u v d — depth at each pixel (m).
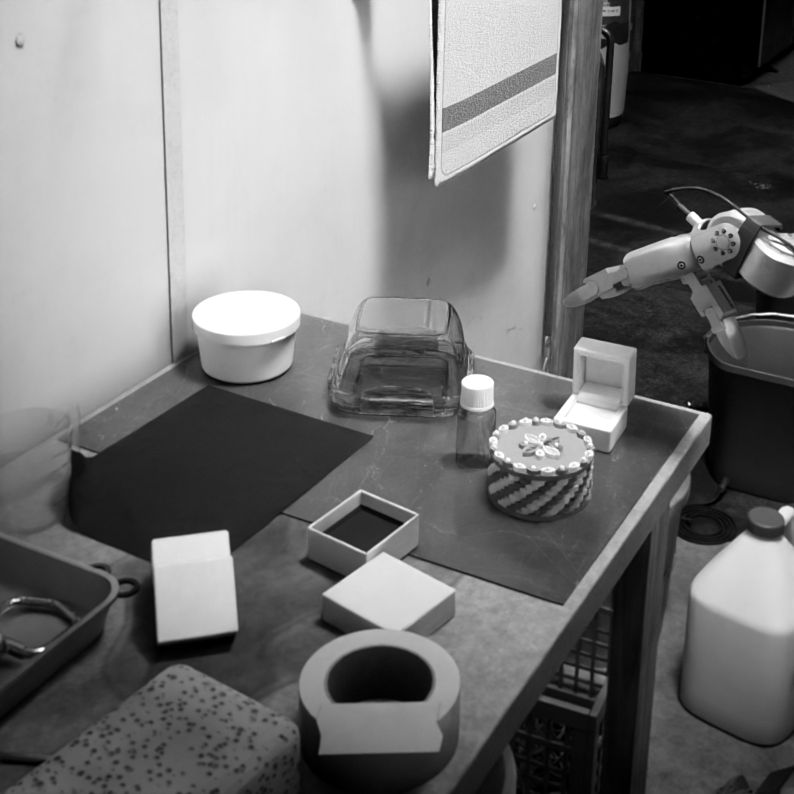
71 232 1.340
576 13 2.443
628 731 1.498
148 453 1.328
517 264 2.417
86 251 1.364
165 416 1.400
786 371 3.058
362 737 0.903
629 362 1.385
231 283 1.608
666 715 2.239
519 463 1.232
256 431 1.377
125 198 1.406
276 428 1.384
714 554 2.687
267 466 1.313
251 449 1.342
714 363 2.860
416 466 1.324
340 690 0.987
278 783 0.873
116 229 1.401
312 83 1.700
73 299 1.358
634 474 1.325
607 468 1.334
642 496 1.291
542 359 2.612
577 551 1.196
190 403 1.428
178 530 1.207
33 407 1.330
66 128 1.309
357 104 1.810
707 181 4.959
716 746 2.174
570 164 2.534
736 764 2.138
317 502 1.256
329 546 1.151
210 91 1.509
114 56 1.355
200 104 1.497
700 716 2.226
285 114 1.655
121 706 0.895
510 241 2.371
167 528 1.209
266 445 1.351
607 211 4.606
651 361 3.510
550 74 2.095
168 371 1.498
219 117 1.533
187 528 1.210
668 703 2.267
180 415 1.403
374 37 1.823
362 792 0.916
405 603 1.078
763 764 2.140
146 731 0.872
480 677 1.035
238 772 0.844
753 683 2.148
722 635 2.162
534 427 1.311
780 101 6.103
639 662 1.468
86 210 1.354
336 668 0.977
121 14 1.355
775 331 3.049
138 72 1.393
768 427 2.830
